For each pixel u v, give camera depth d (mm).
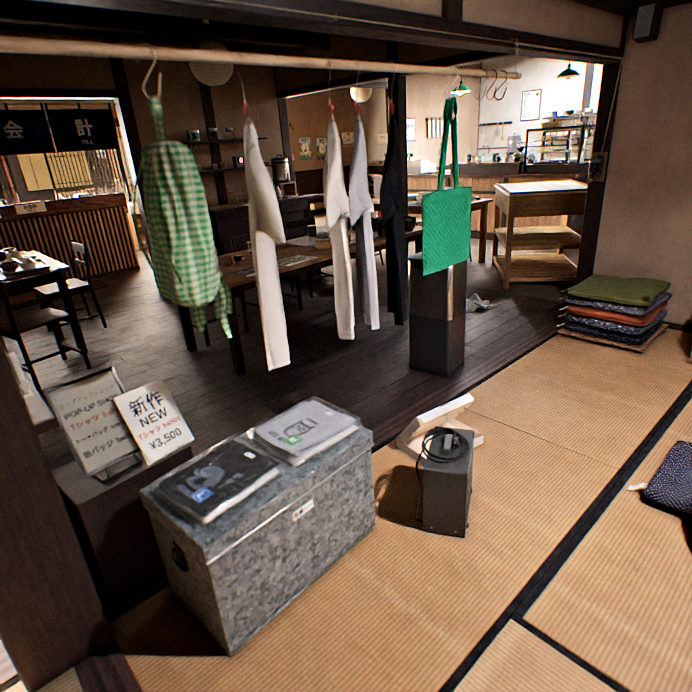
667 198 3284
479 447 2345
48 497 1281
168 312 4680
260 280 1455
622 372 2952
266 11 1463
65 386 1571
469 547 1783
